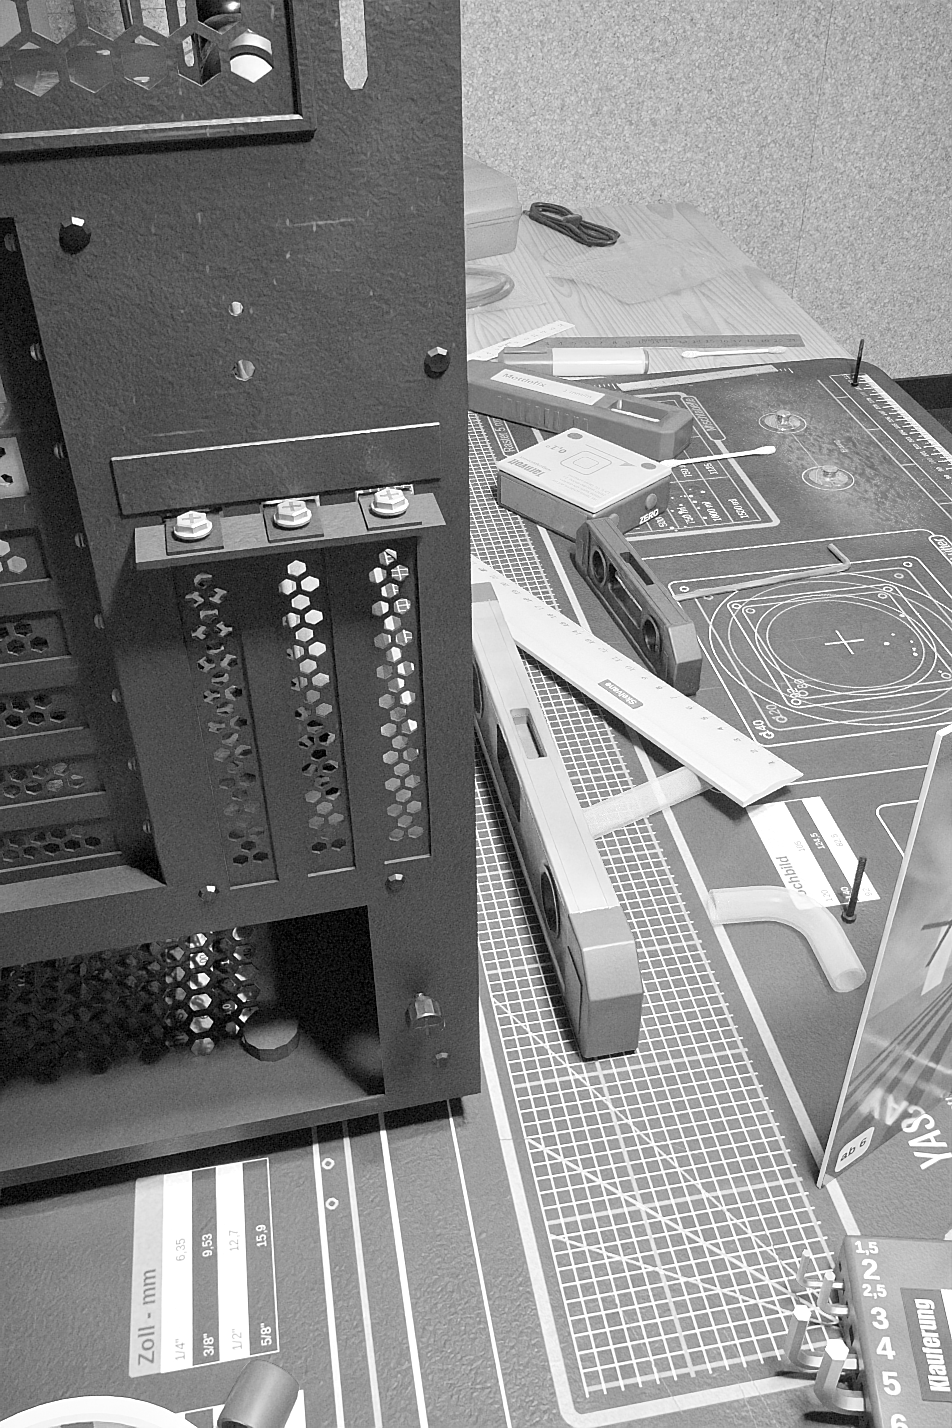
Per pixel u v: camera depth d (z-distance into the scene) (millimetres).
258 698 293
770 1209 391
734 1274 375
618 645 630
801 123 1200
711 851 514
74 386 241
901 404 845
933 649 623
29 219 222
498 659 542
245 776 524
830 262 1289
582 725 580
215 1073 409
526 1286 373
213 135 219
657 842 519
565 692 600
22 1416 290
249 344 244
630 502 703
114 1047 417
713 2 1124
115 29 1056
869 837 520
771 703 591
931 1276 354
